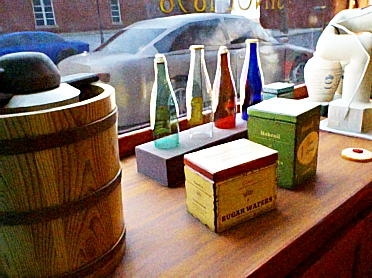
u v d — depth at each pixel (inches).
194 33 173.52
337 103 42.85
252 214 25.03
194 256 21.48
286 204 26.83
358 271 34.14
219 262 20.82
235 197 23.63
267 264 20.63
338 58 41.83
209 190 22.96
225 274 19.82
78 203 17.21
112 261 20.35
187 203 26.23
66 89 18.38
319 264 27.25
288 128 27.44
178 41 166.94
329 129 42.52
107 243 19.62
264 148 25.60
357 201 28.00
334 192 28.23
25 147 15.13
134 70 151.03
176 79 166.29
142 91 154.74
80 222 17.75
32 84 17.12
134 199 28.91
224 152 25.26
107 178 18.77
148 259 21.44
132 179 32.68
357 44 39.79
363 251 33.84
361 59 39.88
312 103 29.88
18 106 16.40
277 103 30.56
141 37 174.69
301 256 26.27
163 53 160.39
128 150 38.41
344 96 42.62
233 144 26.77
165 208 27.24
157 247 22.54
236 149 25.71
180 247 22.41
